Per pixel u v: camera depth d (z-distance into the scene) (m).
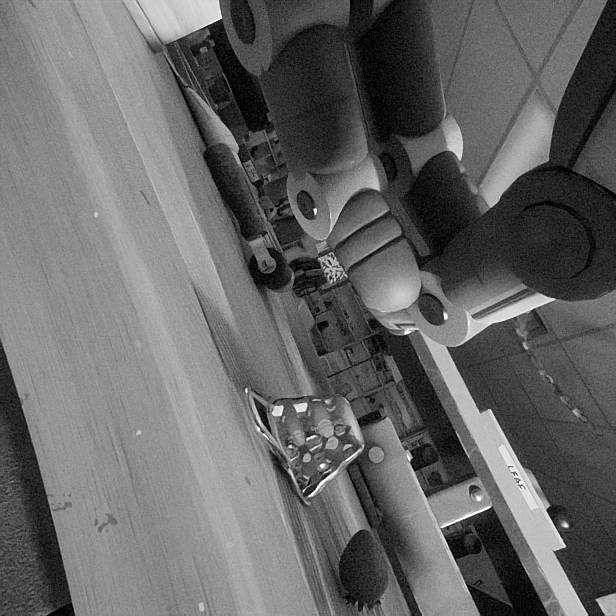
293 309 0.799
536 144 2.675
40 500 0.174
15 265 0.151
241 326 0.267
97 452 0.139
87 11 0.249
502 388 5.174
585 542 4.957
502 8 2.520
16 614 0.169
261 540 0.150
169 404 0.139
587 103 0.051
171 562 0.132
